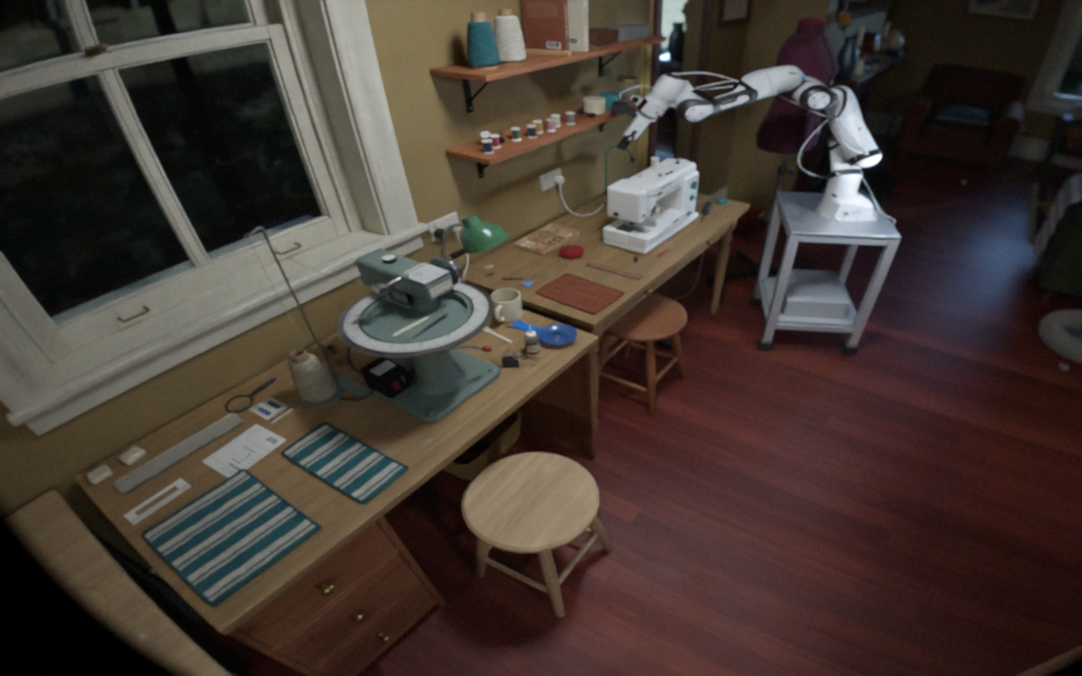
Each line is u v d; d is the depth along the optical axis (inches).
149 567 52.88
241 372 55.76
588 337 62.47
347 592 44.44
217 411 51.66
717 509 72.02
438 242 71.87
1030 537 66.03
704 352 100.44
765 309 99.83
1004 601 58.44
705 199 96.79
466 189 72.20
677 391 91.71
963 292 117.51
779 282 89.74
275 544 39.28
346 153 59.08
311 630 42.15
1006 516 69.20
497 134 66.96
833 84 120.33
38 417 40.01
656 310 83.30
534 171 81.84
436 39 59.45
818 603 60.03
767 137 95.96
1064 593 58.32
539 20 66.09
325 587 40.52
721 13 107.10
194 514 41.08
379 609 49.36
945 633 55.63
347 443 48.61
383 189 61.20
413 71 58.84
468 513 52.26
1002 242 137.63
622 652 55.41
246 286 55.02
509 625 58.02
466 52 61.86
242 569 37.28
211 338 51.22
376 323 48.94
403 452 48.07
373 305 50.33
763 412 87.54
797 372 95.74
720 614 59.24
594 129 89.85
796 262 128.65
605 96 82.13
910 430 83.67
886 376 94.63
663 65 97.86
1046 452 78.58
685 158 119.80
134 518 40.32
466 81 64.96
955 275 123.63
